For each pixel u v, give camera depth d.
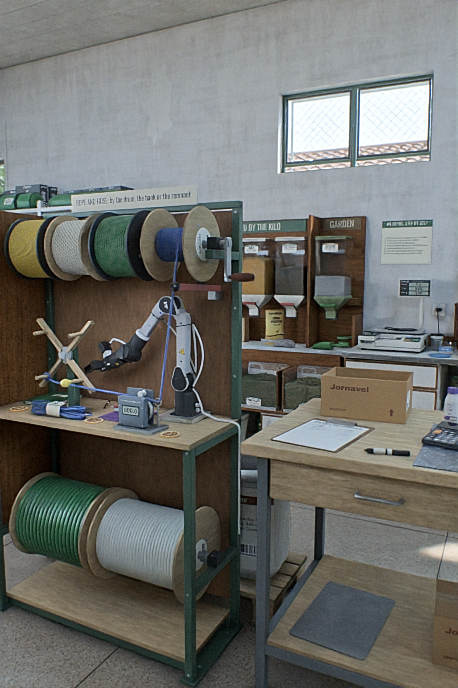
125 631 1.996
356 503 1.548
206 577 1.870
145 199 2.097
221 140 4.354
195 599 1.806
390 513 1.507
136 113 4.685
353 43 3.818
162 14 4.223
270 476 1.684
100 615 2.090
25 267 2.105
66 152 5.074
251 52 4.163
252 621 2.145
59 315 2.394
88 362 2.347
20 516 2.173
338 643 1.730
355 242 3.928
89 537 1.998
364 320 3.992
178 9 4.143
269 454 1.628
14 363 2.259
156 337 2.175
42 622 2.149
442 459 1.507
